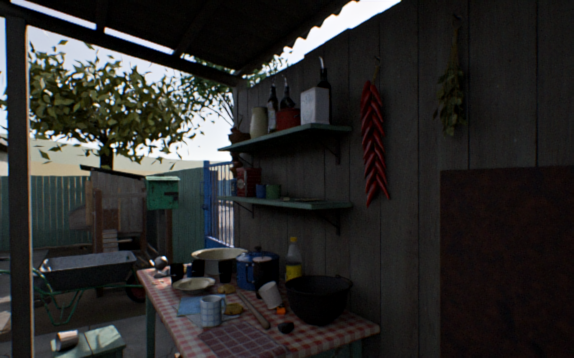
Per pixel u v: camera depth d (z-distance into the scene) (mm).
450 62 998
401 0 1190
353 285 1428
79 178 7160
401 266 1206
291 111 1545
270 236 2071
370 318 1344
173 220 5056
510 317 891
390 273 1250
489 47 933
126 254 3843
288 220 1883
